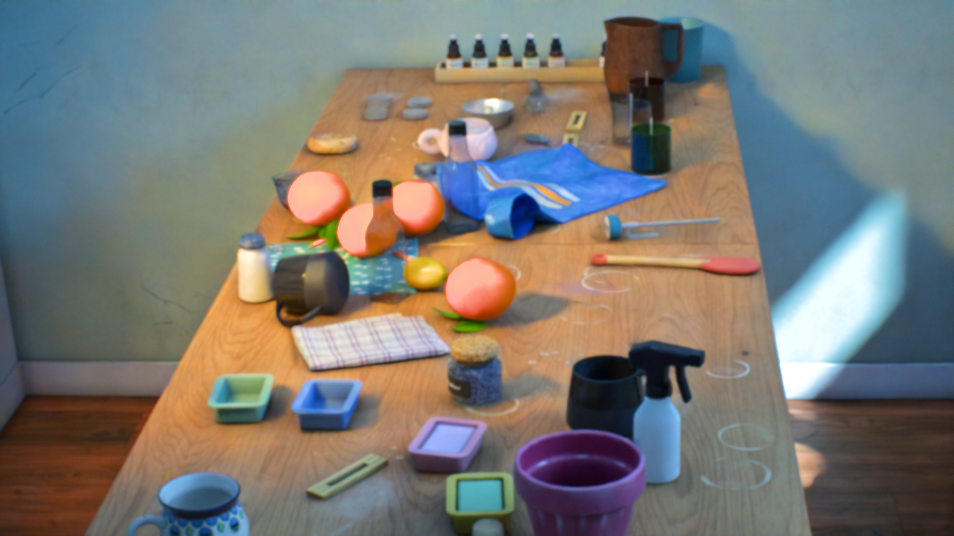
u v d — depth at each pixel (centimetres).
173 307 421.0
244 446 220.5
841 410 410.3
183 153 403.5
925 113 384.7
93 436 411.4
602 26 382.4
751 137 390.6
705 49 382.7
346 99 366.6
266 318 258.8
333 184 284.2
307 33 388.6
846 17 376.9
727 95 359.7
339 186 284.8
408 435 221.9
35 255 418.1
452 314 255.8
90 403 428.3
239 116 398.4
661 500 203.9
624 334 248.8
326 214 284.0
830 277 403.7
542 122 346.1
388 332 250.3
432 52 388.2
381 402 231.1
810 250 401.2
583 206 297.6
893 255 400.0
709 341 245.5
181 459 217.7
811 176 393.4
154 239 413.6
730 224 288.9
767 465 210.9
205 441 222.2
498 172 316.7
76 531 369.5
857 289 404.4
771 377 233.8
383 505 205.2
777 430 219.4
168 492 191.9
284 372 240.9
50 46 394.7
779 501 202.6
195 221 410.7
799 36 379.7
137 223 412.2
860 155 390.3
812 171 392.9
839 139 389.1
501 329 252.0
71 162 406.8
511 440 219.6
